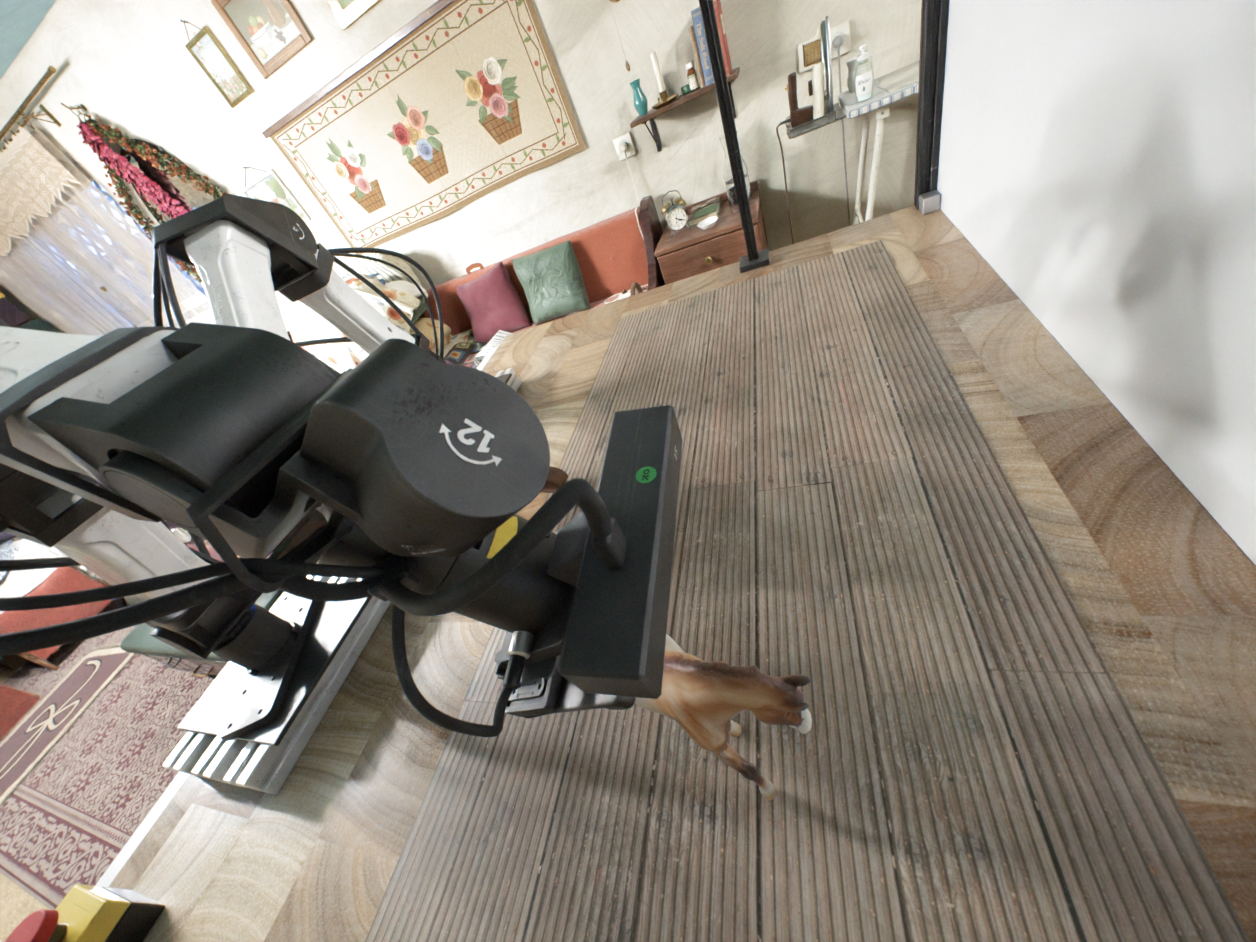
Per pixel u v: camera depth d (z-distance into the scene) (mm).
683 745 364
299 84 2117
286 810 464
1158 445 381
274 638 542
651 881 313
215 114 2294
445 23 1839
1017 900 248
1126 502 367
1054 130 462
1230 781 249
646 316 985
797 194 2013
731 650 403
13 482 272
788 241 2156
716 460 583
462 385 156
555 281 2268
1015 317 561
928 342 586
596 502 139
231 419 165
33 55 2273
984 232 656
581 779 376
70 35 2174
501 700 211
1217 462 327
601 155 2065
